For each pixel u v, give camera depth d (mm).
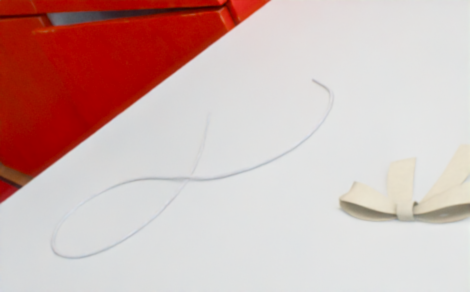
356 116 615
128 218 634
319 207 525
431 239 446
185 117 770
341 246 477
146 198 651
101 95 1523
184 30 1139
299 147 612
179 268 535
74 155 812
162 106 825
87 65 1476
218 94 785
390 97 618
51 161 2293
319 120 629
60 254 624
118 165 738
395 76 647
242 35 914
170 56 1221
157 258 559
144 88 1364
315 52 769
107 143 801
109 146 791
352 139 586
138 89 1384
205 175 631
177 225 589
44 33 1523
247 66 818
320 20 843
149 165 707
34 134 2235
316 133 620
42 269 622
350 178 540
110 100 1508
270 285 474
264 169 605
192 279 517
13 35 1781
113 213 654
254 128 678
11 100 2179
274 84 744
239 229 545
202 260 531
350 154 568
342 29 791
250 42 880
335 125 617
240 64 832
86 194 712
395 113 592
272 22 908
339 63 720
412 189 494
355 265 455
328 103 657
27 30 1685
